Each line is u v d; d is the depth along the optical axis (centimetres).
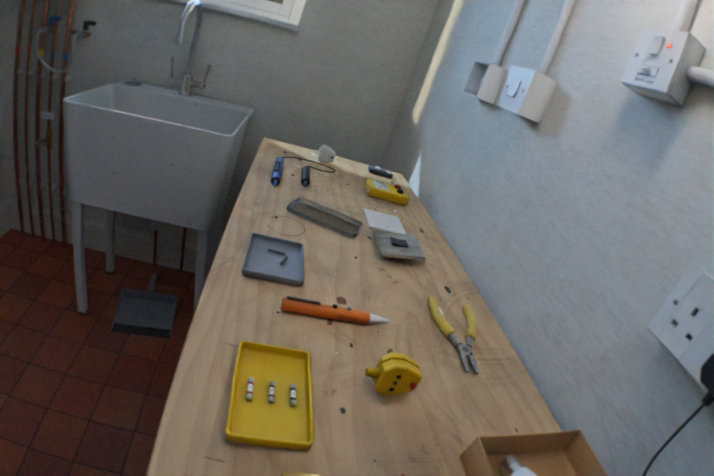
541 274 57.0
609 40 48.9
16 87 116.3
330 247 66.3
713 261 30.2
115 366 114.9
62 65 117.0
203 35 127.3
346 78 143.8
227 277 49.6
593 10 52.6
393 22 134.9
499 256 69.1
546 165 60.7
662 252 36.8
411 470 32.5
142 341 129.3
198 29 119.2
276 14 140.2
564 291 51.3
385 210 91.0
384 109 152.0
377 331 50.1
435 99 116.7
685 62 33.1
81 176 100.1
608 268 44.4
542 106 62.9
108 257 148.3
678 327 29.7
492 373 49.2
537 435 35.8
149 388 113.6
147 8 118.2
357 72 143.1
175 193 107.9
